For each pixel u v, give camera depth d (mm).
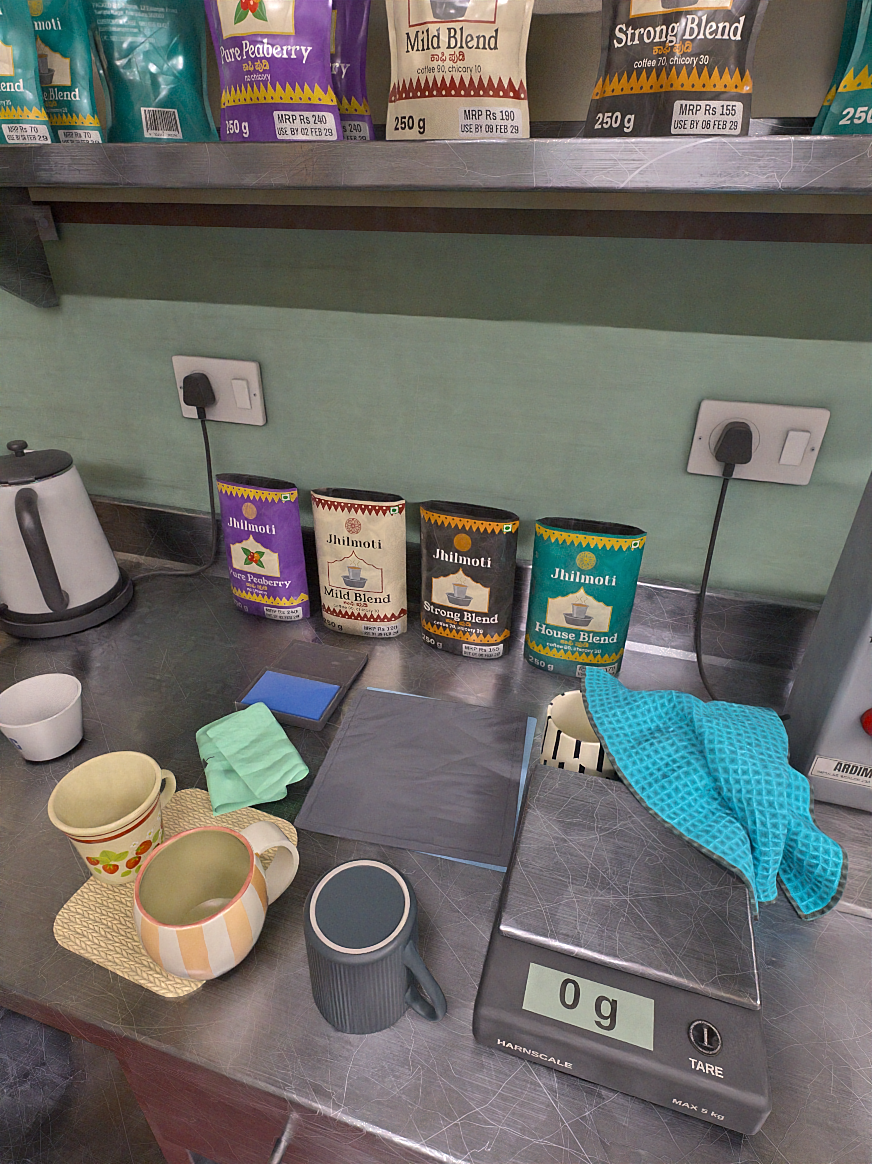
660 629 859
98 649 867
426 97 470
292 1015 483
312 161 486
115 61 627
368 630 886
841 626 598
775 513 771
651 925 479
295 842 607
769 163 408
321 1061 457
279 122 512
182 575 1037
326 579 866
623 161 430
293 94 500
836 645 603
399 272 765
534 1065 456
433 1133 423
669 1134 424
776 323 678
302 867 589
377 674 828
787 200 627
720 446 718
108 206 831
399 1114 431
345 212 750
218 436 951
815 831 542
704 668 845
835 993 500
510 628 919
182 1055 460
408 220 735
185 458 987
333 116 515
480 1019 441
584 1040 424
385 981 445
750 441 706
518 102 475
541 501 851
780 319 676
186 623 922
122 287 880
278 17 473
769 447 726
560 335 746
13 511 820
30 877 578
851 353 672
